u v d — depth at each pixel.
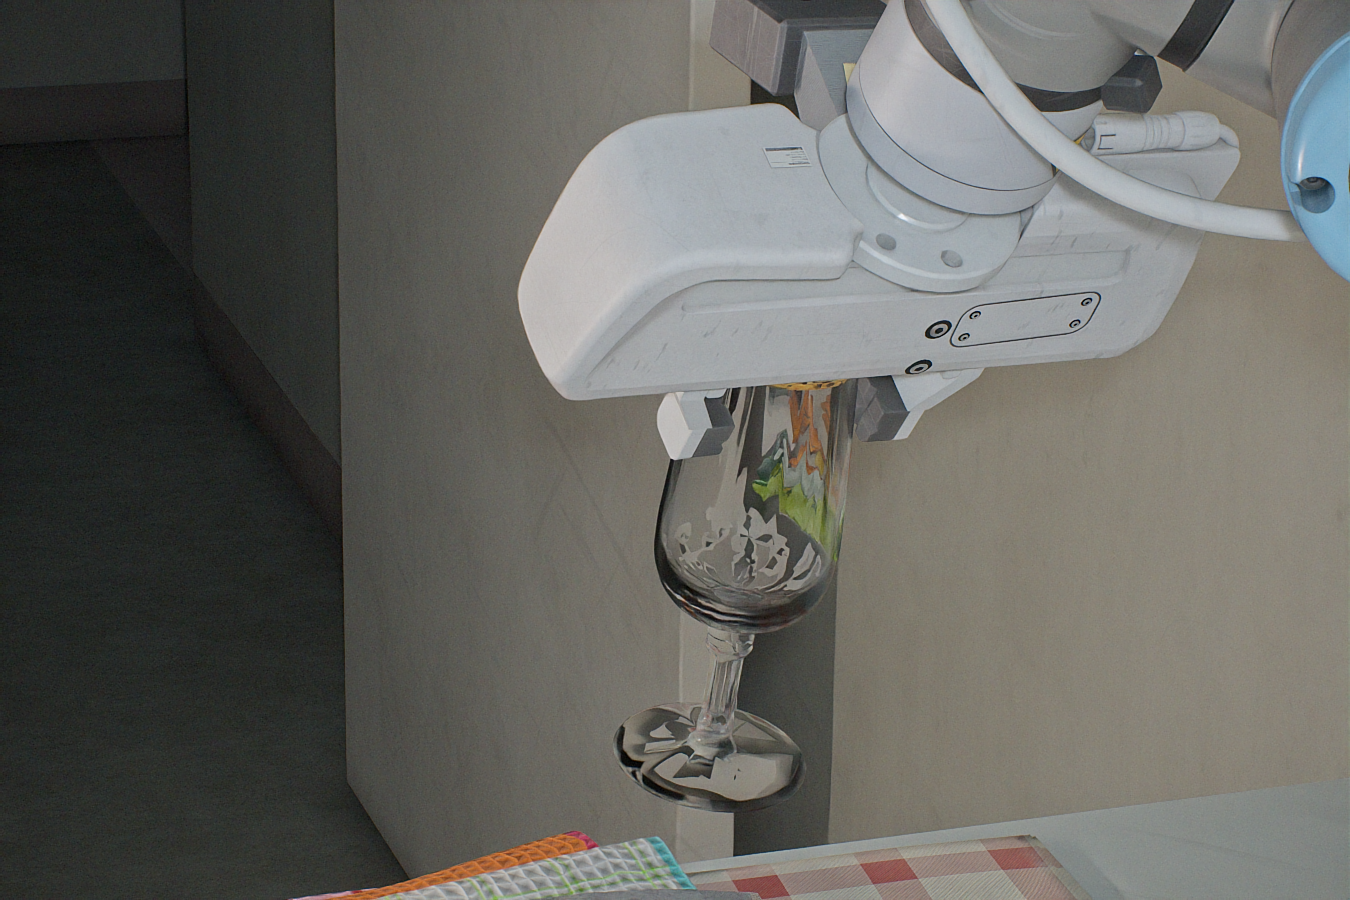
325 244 3.656
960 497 2.049
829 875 1.241
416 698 2.826
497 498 2.540
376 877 2.930
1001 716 2.019
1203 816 1.304
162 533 3.741
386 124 2.747
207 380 4.276
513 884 1.146
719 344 0.954
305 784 3.112
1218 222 0.848
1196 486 1.751
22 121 5.452
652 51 2.117
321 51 3.593
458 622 2.678
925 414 2.091
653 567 2.208
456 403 2.624
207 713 3.265
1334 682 1.631
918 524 2.117
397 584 2.851
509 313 2.466
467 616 2.651
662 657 2.208
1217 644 1.744
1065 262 0.985
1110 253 0.989
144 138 5.509
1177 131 0.971
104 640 3.439
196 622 3.490
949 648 2.087
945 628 2.090
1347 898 1.238
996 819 2.040
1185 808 1.311
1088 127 0.913
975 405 2.016
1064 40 0.869
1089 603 1.888
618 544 2.273
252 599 3.555
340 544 3.711
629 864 1.166
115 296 4.630
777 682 2.393
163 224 4.996
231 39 4.046
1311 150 0.733
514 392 2.472
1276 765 1.695
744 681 2.461
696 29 2.049
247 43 3.958
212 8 4.141
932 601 2.106
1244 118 1.668
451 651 2.706
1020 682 1.988
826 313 0.960
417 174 2.671
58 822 3.026
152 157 5.387
